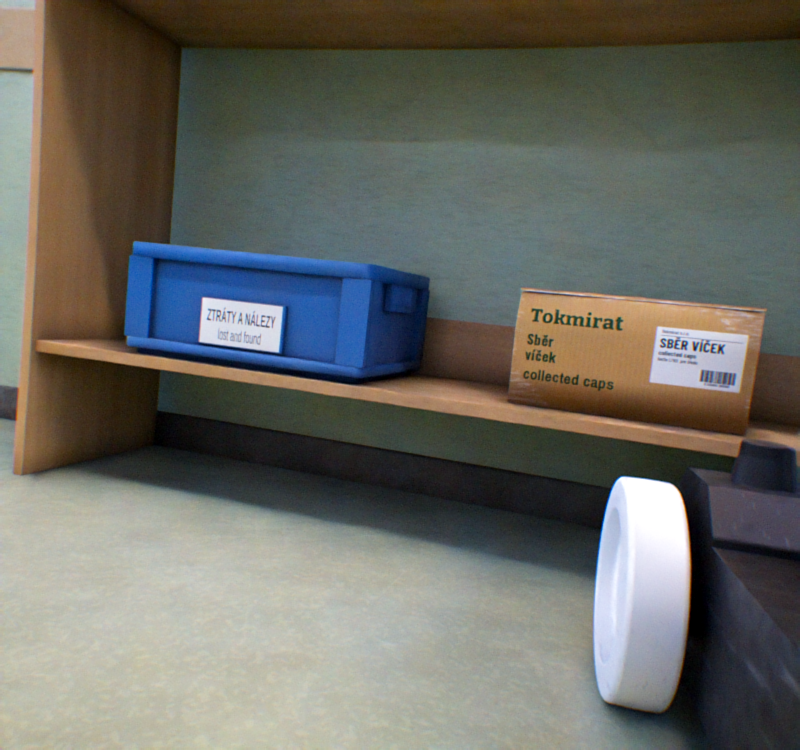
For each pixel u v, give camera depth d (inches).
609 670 25.81
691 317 38.18
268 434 57.67
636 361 38.98
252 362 43.60
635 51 48.27
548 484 51.07
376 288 41.90
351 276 41.37
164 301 45.76
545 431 51.22
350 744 23.22
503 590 37.14
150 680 25.70
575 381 39.95
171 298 45.59
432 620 32.69
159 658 27.19
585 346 39.70
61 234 48.99
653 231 48.41
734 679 21.14
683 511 25.67
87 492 46.31
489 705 26.33
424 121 52.78
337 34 51.37
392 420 54.69
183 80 58.63
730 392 37.89
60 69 47.50
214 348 44.38
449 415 53.30
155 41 55.36
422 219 53.18
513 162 50.97
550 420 38.13
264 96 56.56
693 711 27.77
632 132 48.53
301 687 26.13
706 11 42.46
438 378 51.27
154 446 60.55
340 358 41.90
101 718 23.39
